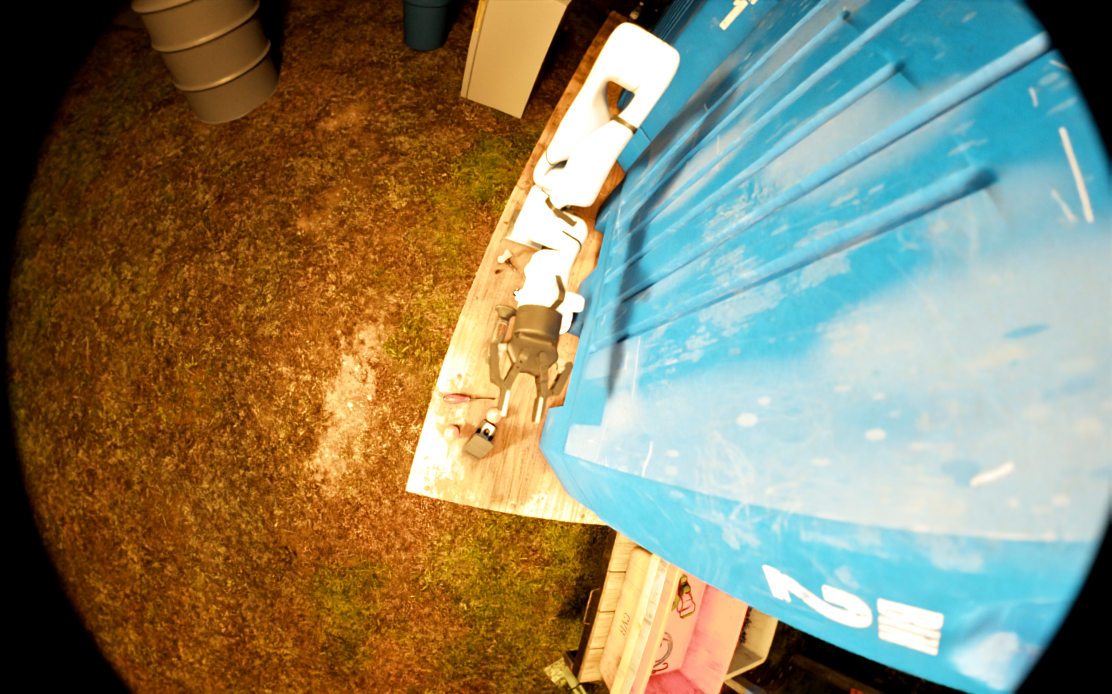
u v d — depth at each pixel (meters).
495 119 1.782
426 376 1.327
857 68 0.218
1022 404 0.078
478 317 0.905
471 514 1.263
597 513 0.659
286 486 0.964
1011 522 0.065
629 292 0.650
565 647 1.247
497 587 1.209
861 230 0.218
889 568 0.125
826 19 0.259
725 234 0.412
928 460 0.124
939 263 0.143
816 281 0.250
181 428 0.783
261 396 1.001
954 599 0.083
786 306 0.278
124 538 0.505
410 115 1.548
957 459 0.107
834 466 0.185
